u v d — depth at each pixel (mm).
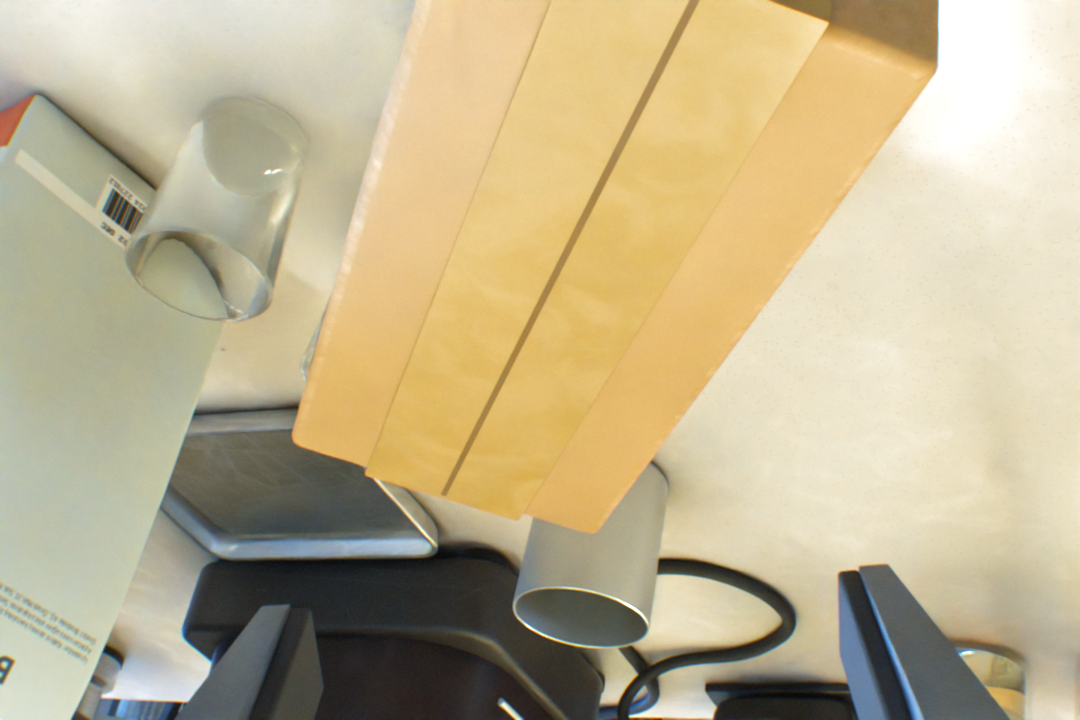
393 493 686
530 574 611
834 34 270
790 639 763
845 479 625
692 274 334
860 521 651
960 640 729
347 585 749
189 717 117
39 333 488
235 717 117
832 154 294
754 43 274
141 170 541
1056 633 705
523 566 622
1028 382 545
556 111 299
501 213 329
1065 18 405
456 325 368
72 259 506
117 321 515
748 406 593
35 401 480
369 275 358
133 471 506
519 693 745
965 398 561
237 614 766
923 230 488
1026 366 538
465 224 334
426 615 719
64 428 487
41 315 490
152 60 491
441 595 723
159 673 995
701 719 2888
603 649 817
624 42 280
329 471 699
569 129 302
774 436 608
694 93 287
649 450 400
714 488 651
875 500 634
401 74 300
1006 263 494
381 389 400
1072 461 582
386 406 407
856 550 673
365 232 344
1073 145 444
